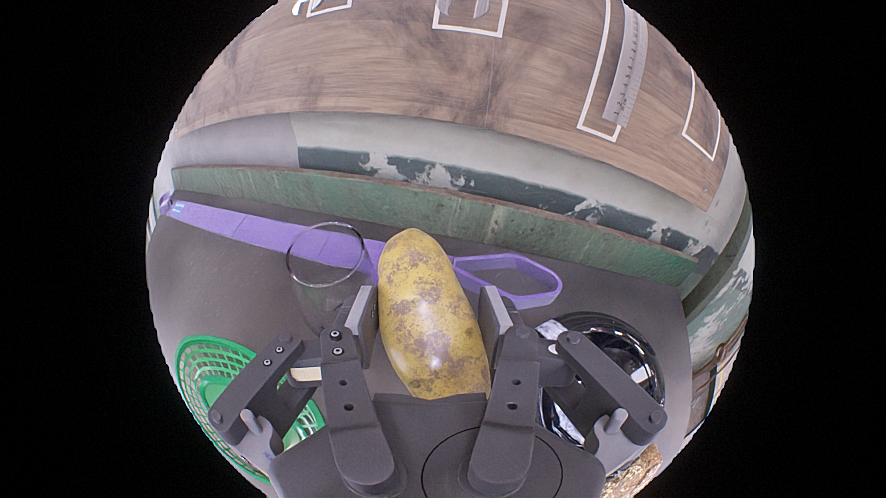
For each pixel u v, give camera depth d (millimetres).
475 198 331
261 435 51
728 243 262
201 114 245
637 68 147
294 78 229
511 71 210
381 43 202
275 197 373
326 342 88
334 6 162
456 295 132
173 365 168
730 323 484
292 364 80
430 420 63
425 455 52
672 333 313
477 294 330
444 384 113
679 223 313
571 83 205
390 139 314
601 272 375
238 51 175
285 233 347
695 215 293
